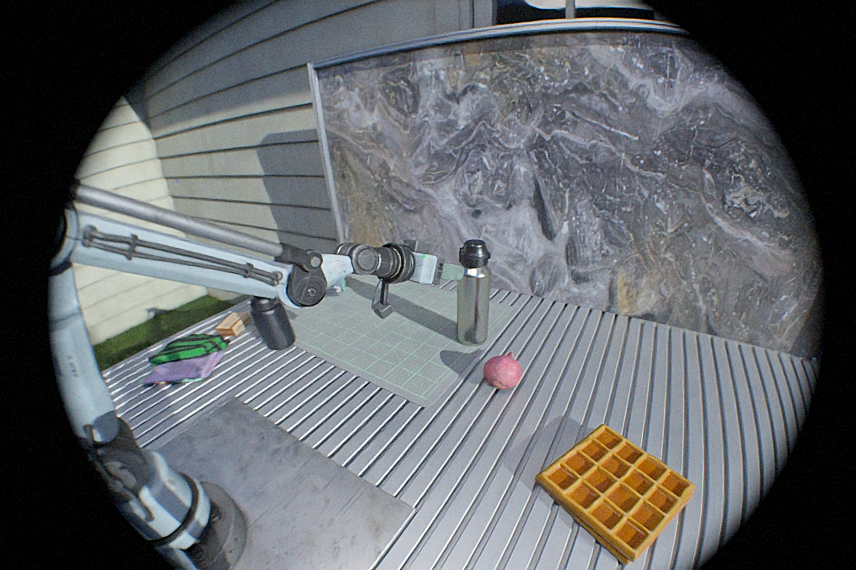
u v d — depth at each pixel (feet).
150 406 2.038
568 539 1.334
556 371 2.281
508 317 2.919
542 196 2.768
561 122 2.410
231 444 1.745
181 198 7.117
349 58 2.931
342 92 3.231
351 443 1.804
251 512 1.399
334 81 3.210
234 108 4.707
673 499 1.326
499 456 1.725
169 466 1.071
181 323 7.448
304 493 1.497
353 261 1.429
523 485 1.550
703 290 2.446
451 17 2.611
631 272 2.687
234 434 1.809
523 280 3.249
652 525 1.240
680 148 2.091
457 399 2.080
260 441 1.770
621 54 1.980
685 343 2.496
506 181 2.862
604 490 1.410
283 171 4.799
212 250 0.989
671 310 2.653
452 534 1.356
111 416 0.855
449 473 1.627
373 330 2.800
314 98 3.381
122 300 7.038
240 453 1.694
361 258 1.450
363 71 2.999
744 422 1.753
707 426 1.770
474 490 1.540
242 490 1.498
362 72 3.010
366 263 1.476
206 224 0.842
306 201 4.856
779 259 2.046
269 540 1.287
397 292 3.424
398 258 1.648
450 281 3.686
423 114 2.933
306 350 2.575
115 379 2.269
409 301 3.241
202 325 2.978
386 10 2.928
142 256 0.806
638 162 2.277
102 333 6.764
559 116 2.396
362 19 3.088
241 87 4.452
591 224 2.673
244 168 5.272
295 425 1.929
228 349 2.620
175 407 2.035
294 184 4.849
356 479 1.568
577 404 2.002
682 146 2.078
